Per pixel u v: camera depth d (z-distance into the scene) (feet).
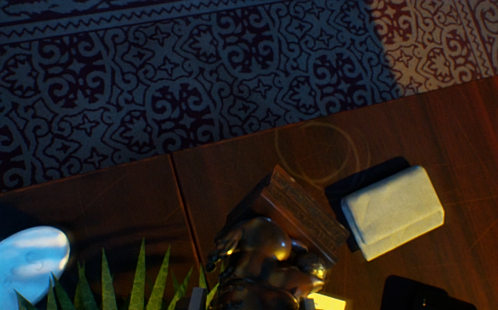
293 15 4.096
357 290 1.650
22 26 3.524
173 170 1.590
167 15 3.818
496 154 1.910
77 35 3.608
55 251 1.352
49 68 3.506
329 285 1.630
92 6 3.685
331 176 1.718
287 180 1.131
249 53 3.920
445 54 4.394
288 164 1.688
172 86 3.702
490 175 1.882
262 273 0.931
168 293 1.500
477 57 4.476
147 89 3.649
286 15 4.079
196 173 1.603
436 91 1.906
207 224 1.575
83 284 1.203
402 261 1.714
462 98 1.929
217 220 1.586
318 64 4.052
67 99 3.489
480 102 1.946
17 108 3.392
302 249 1.034
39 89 3.457
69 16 3.625
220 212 1.594
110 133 3.511
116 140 3.511
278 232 1.003
